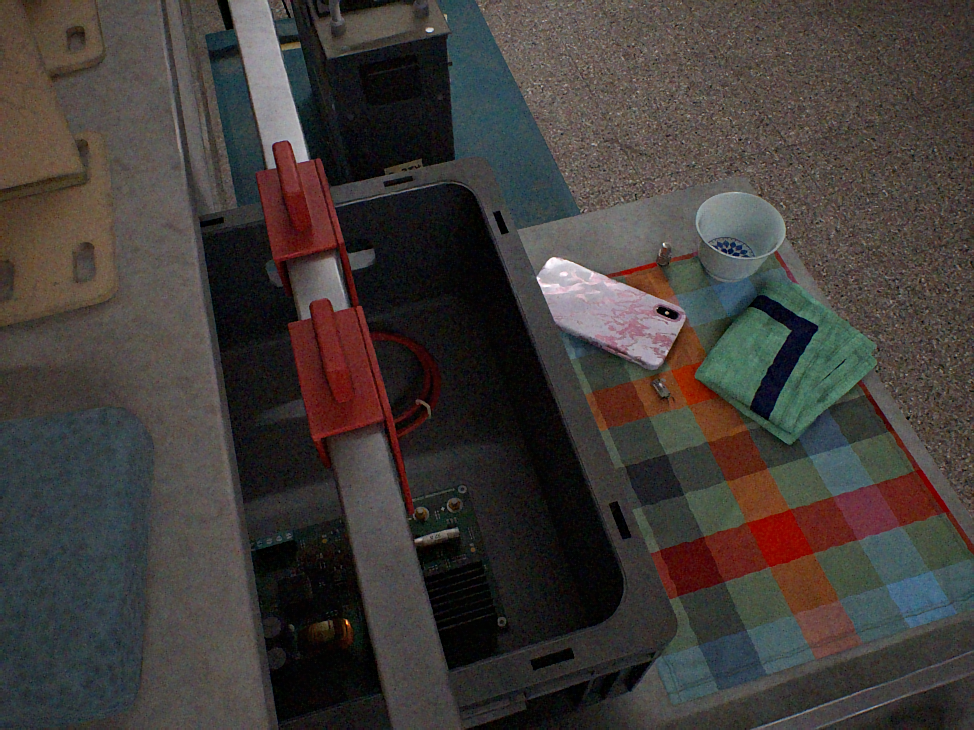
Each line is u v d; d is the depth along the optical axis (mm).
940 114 2114
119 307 323
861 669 607
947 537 659
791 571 646
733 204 793
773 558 652
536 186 1272
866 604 632
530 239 836
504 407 710
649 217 849
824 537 661
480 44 1460
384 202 647
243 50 408
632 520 493
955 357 1716
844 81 2188
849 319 1772
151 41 413
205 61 2273
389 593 261
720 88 2180
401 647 252
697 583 642
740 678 604
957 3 2364
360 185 646
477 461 683
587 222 847
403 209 660
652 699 598
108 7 429
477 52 1449
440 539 632
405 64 871
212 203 1853
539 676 446
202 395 301
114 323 319
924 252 1869
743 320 760
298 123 379
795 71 2213
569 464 543
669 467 696
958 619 625
